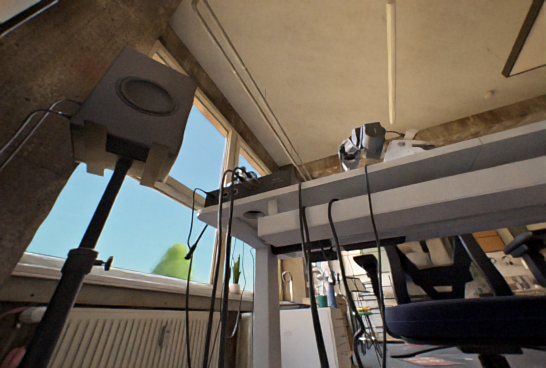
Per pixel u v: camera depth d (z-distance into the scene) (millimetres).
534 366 2278
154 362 1092
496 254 5102
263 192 552
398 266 1173
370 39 2408
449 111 3298
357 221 448
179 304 1397
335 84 2855
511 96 3107
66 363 810
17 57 803
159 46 2040
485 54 2591
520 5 2189
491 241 5202
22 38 832
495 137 389
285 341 1680
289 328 1715
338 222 449
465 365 2447
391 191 431
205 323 1449
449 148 413
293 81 2799
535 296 558
